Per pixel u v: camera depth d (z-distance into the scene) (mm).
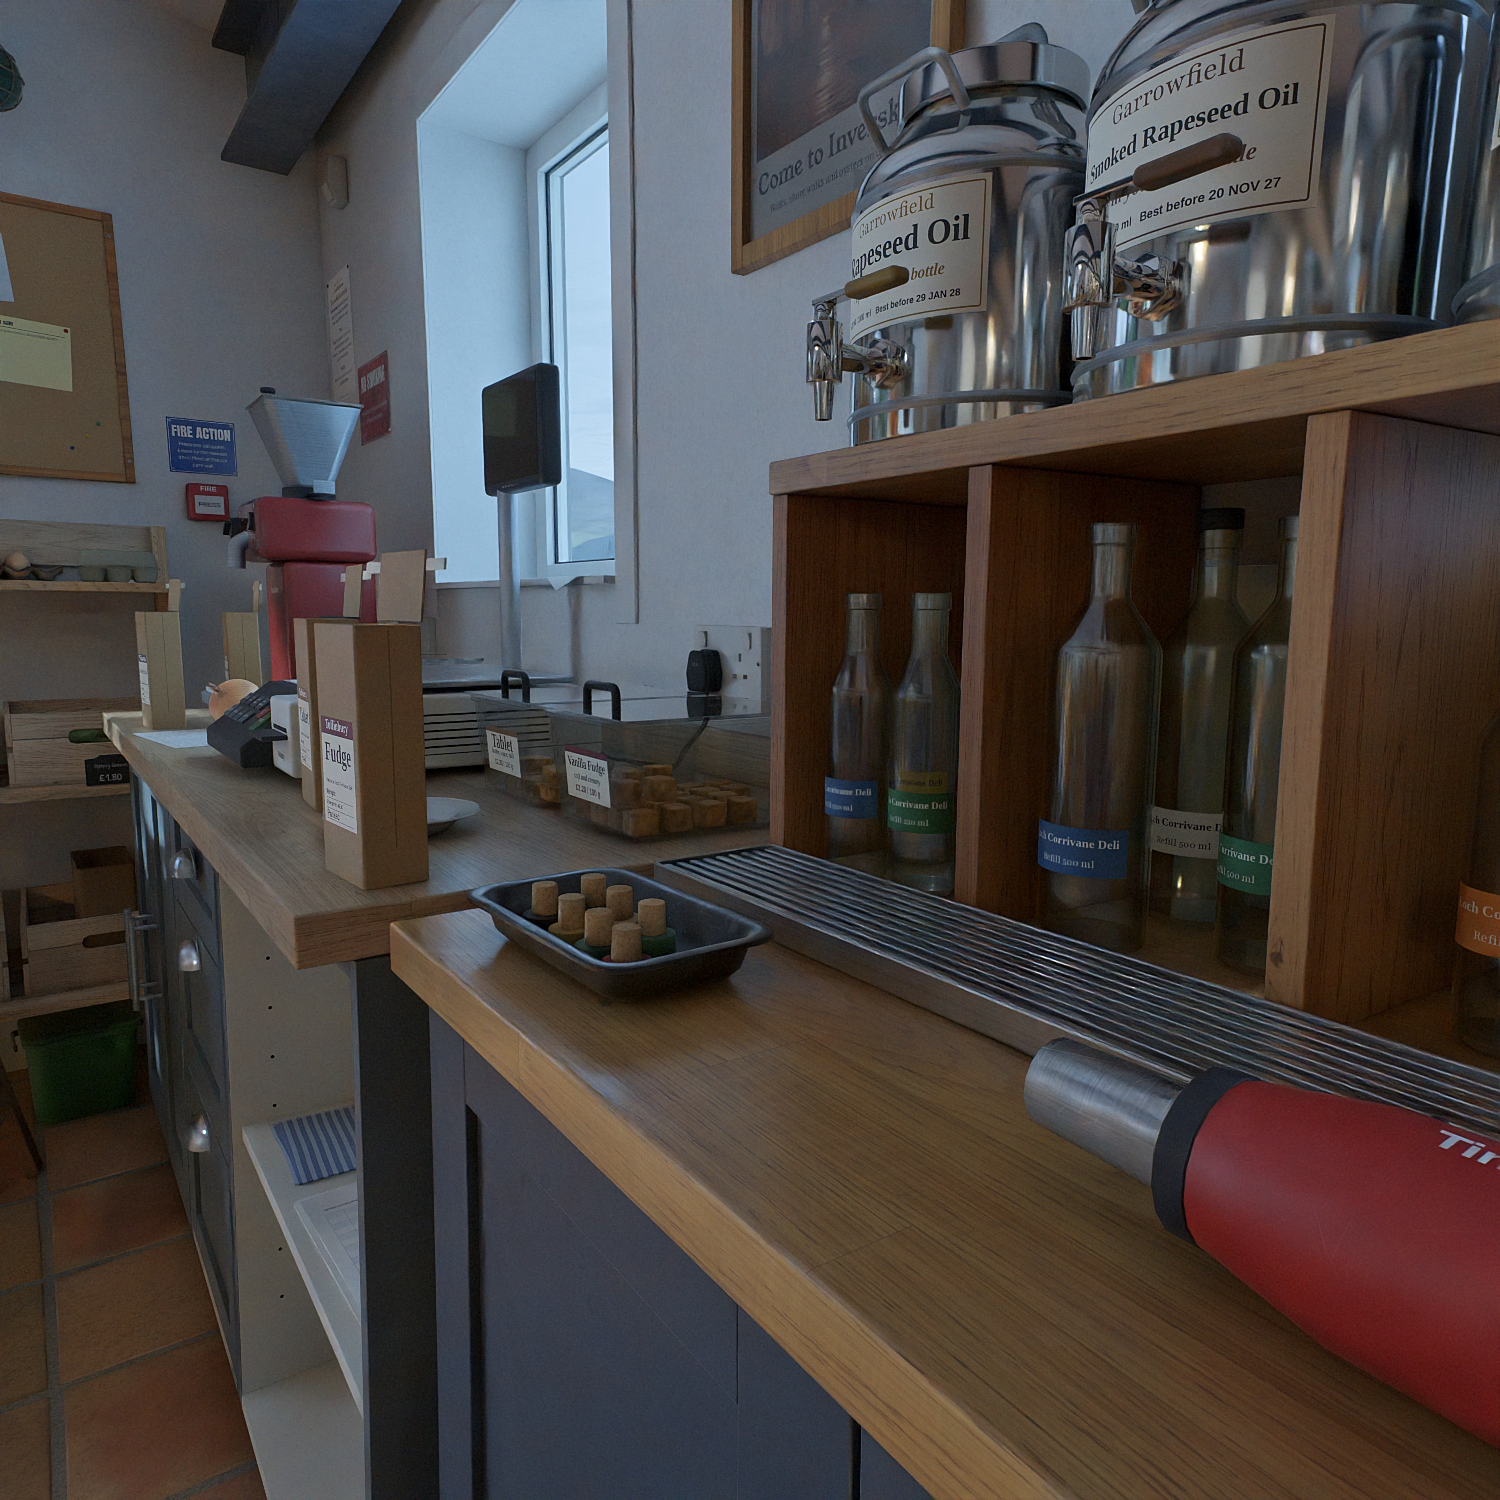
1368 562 515
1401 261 543
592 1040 528
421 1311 827
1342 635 509
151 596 2643
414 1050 800
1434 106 536
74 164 2474
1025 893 730
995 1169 410
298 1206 1153
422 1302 827
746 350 1266
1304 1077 448
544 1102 518
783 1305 357
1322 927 530
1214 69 549
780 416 1221
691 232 1346
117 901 2359
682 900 677
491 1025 573
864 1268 349
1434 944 600
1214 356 561
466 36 1870
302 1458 1276
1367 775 538
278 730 1281
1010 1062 506
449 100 2023
